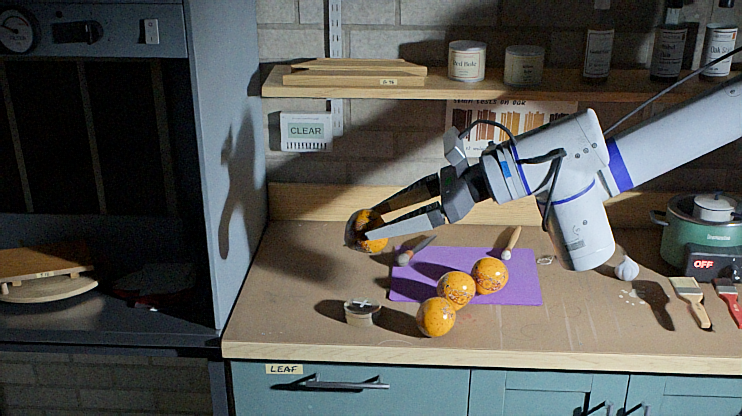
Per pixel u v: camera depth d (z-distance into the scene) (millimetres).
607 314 1972
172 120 2131
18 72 2066
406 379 1955
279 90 2051
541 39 2149
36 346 1998
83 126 2142
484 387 1951
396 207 1712
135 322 1956
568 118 1556
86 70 2058
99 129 2140
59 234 2243
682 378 1905
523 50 2022
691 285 1976
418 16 2143
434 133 2282
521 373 1927
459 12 2132
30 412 2817
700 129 1650
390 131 2287
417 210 1623
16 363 2728
